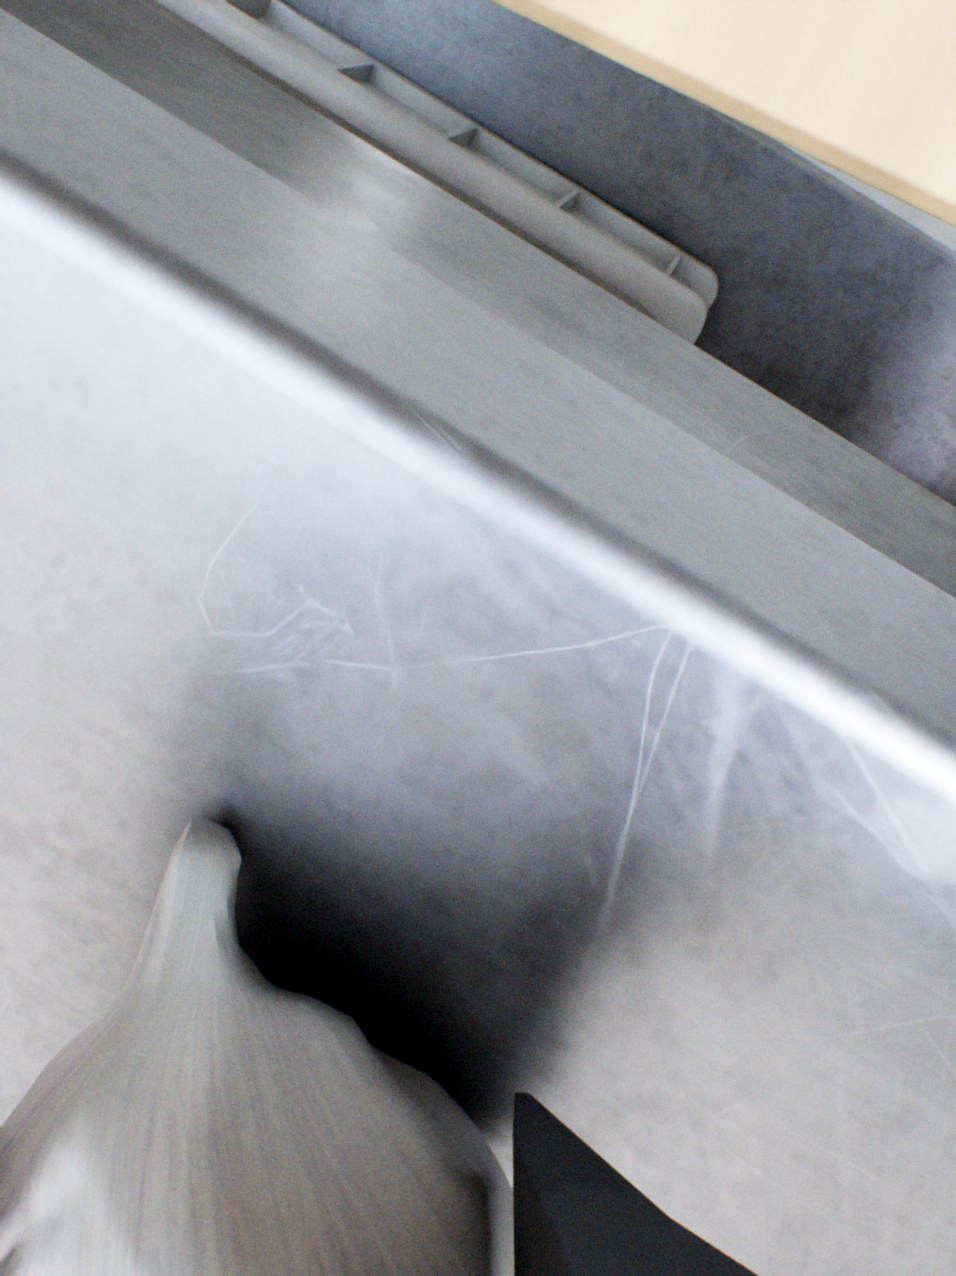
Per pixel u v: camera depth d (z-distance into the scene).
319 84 0.629
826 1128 0.146
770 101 0.088
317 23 0.712
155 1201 0.116
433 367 0.133
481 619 0.128
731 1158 0.152
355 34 0.710
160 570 0.136
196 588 0.135
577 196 0.703
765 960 0.138
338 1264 0.119
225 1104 0.123
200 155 0.148
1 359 0.129
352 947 0.153
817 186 0.683
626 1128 0.154
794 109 0.088
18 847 0.160
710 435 0.231
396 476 0.123
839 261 0.697
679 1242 0.095
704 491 0.143
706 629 0.123
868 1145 0.145
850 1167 0.148
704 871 0.135
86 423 0.130
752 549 0.136
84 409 0.129
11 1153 0.128
